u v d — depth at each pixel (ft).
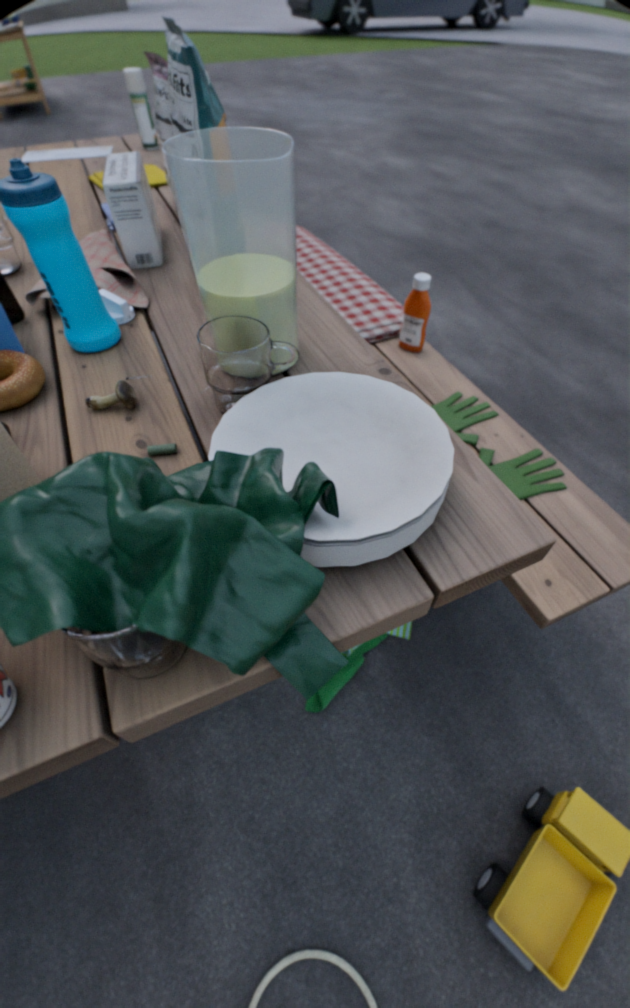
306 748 3.187
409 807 2.959
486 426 3.221
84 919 2.622
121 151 4.135
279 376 1.892
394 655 3.610
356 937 2.567
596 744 3.188
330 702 3.385
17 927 2.597
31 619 0.864
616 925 2.588
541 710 3.336
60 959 2.512
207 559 0.905
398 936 2.569
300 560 1.002
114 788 3.038
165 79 2.505
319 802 2.981
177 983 2.453
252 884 2.717
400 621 1.272
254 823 2.910
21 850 2.828
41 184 1.554
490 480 1.511
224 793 3.016
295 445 1.433
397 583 1.266
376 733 3.246
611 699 3.381
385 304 4.196
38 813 2.951
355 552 1.179
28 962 2.500
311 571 1.001
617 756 3.140
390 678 3.495
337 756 3.154
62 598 0.855
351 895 2.683
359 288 4.384
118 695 1.077
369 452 1.411
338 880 2.727
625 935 2.559
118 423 1.710
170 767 3.116
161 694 1.078
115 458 0.943
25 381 1.731
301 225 9.422
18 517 0.887
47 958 2.513
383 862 2.780
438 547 1.342
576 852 2.459
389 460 1.388
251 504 1.107
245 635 0.959
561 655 3.597
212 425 1.698
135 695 1.077
